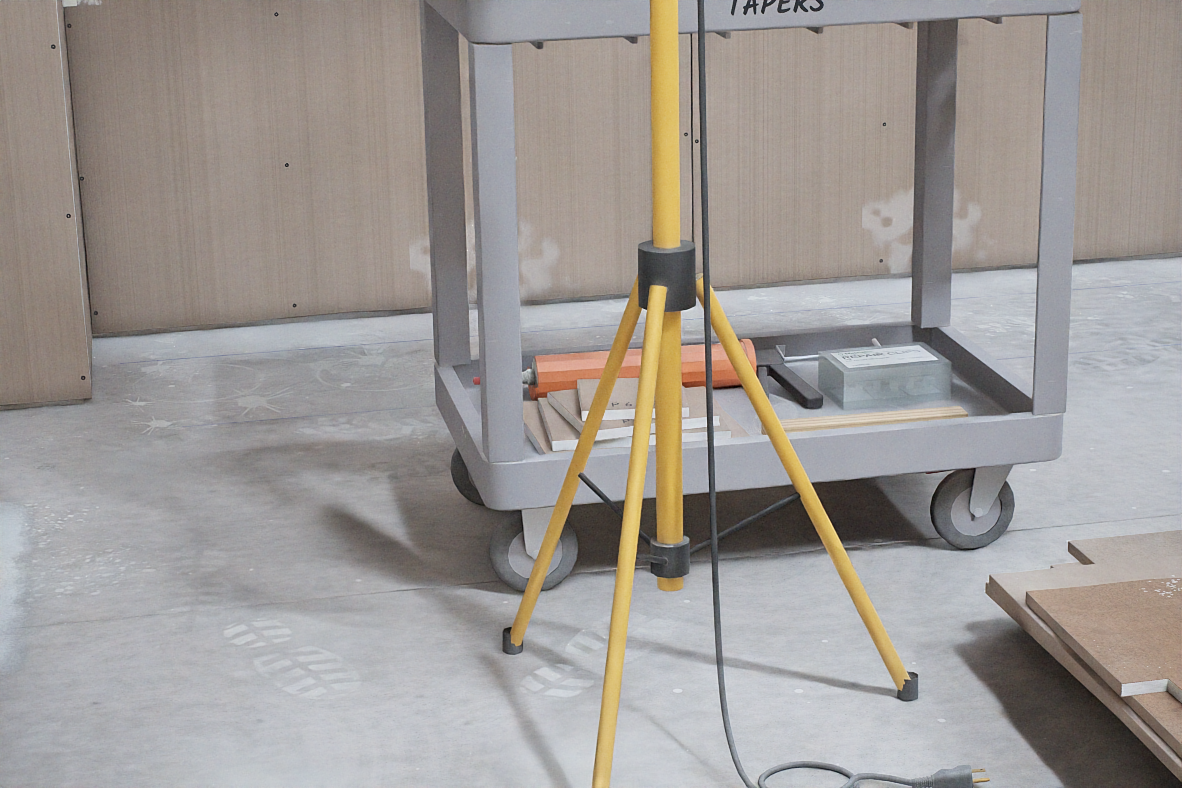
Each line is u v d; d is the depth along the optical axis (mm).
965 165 4759
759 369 3507
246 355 4369
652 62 2558
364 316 4607
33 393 4062
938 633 3049
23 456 3827
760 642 3033
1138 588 2812
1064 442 3782
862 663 2962
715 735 2772
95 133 4379
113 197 4421
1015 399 3354
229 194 4465
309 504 3576
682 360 3489
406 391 4128
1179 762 2401
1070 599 2783
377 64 4451
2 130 3920
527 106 4535
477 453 3135
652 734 2778
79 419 4013
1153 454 3715
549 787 2652
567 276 4653
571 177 4595
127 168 4410
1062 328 3185
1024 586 2867
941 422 3198
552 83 4532
